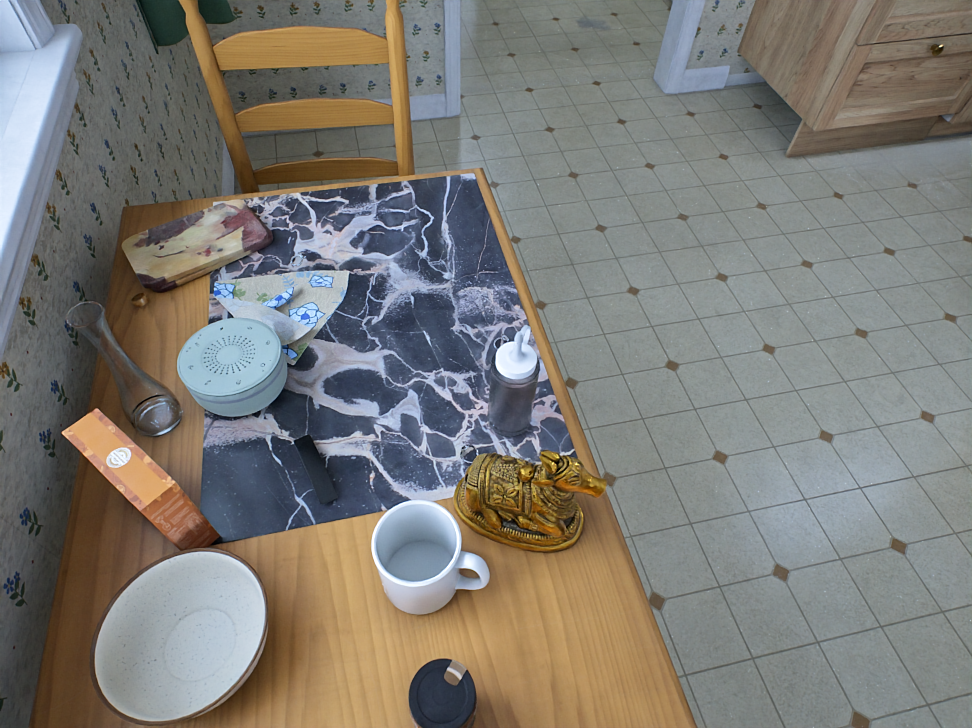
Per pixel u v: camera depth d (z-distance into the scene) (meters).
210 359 0.743
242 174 1.267
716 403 1.712
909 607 1.394
